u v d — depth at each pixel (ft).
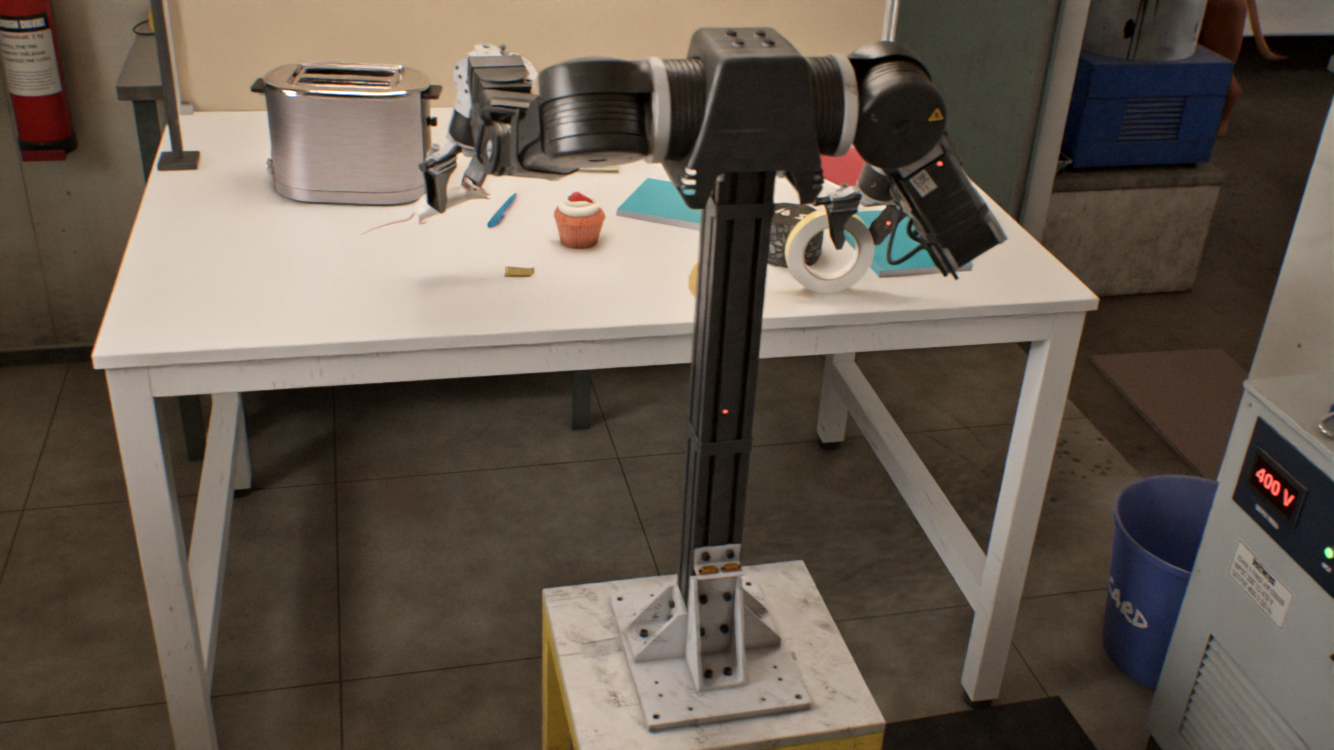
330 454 9.316
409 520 8.699
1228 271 12.955
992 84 10.167
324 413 9.779
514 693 7.367
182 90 7.622
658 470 9.373
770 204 4.436
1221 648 6.424
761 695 5.195
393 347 5.485
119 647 7.508
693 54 4.315
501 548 8.495
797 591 5.820
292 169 6.541
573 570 8.341
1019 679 7.697
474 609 7.964
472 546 8.496
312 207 6.590
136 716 7.058
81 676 7.293
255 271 5.934
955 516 7.800
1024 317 6.180
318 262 6.050
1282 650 5.954
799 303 5.961
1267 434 5.940
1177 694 6.776
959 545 7.553
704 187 4.262
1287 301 7.702
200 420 9.012
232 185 6.776
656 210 6.710
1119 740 7.313
